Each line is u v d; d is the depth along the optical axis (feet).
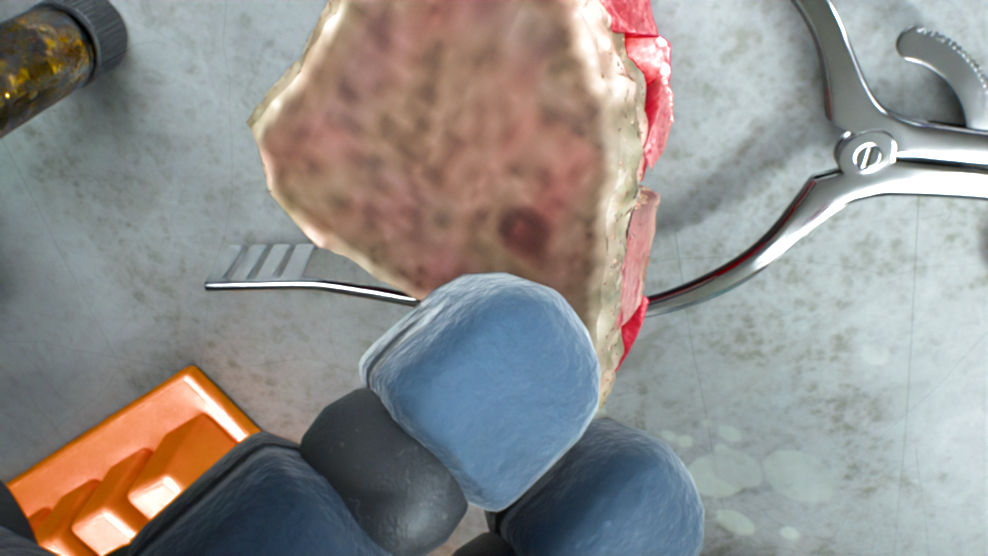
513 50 0.425
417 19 0.436
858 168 0.528
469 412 0.223
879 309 0.615
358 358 0.696
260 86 0.592
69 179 0.649
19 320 0.724
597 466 0.256
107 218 0.661
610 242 0.450
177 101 0.606
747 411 0.673
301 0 0.560
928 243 0.586
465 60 0.436
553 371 0.233
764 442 0.686
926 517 0.704
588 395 0.240
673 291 0.579
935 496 0.692
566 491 0.255
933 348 0.625
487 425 0.226
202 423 0.708
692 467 0.708
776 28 0.530
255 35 0.575
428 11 0.432
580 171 0.438
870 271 0.602
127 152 0.631
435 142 0.460
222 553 0.204
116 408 0.759
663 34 0.541
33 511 0.814
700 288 0.573
